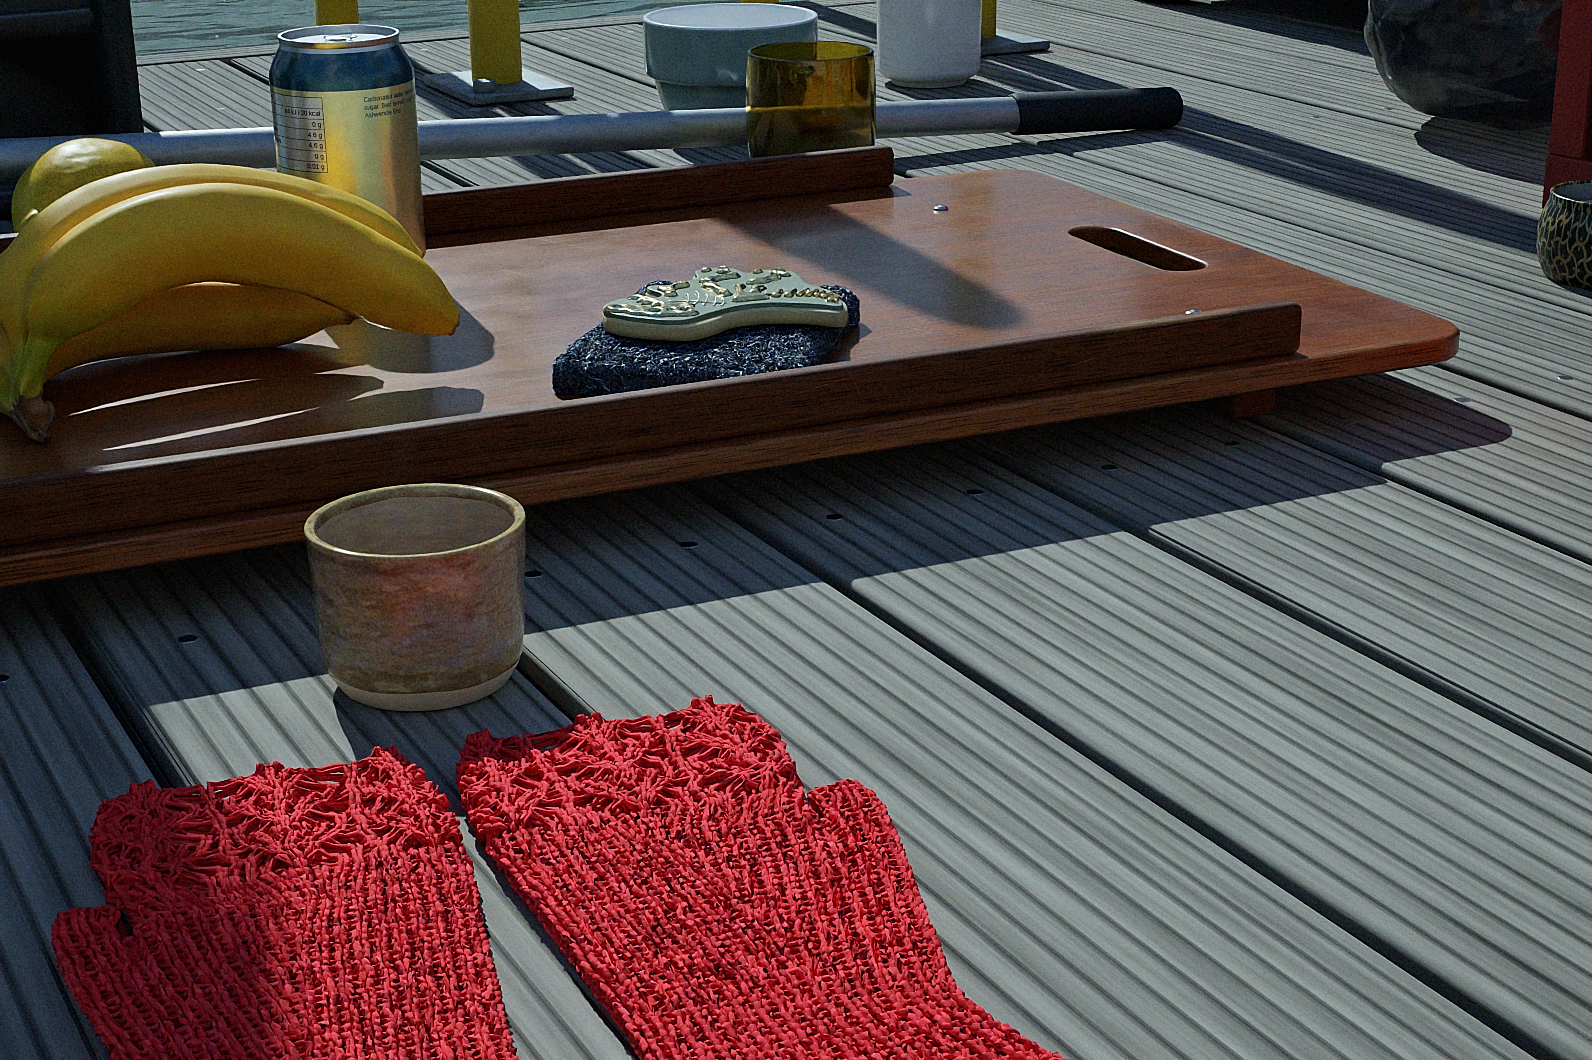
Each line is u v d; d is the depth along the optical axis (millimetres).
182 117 1746
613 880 639
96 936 618
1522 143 1601
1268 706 763
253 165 1405
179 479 826
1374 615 833
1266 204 1440
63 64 1479
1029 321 1065
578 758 712
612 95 1811
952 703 766
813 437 919
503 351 1029
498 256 1190
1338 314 1071
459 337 1051
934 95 1798
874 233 1227
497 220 1242
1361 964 613
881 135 1570
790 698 771
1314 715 757
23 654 814
